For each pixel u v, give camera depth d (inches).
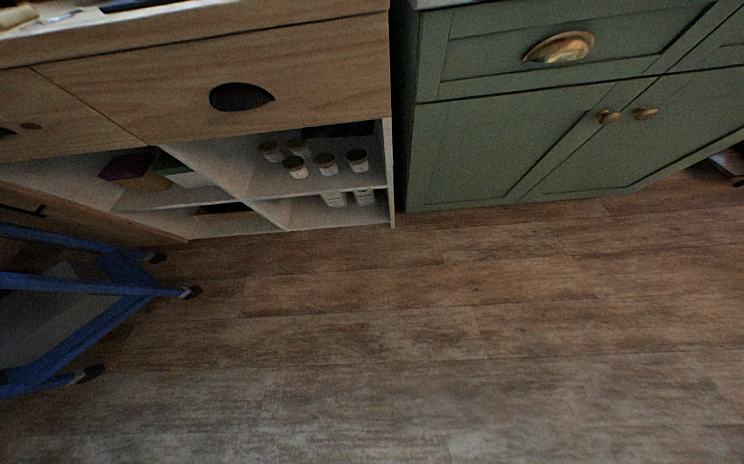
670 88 17.17
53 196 24.25
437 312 31.63
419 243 38.05
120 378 31.22
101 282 24.81
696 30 13.41
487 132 20.98
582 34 13.23
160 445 26.65
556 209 38.91
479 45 13.80
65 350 26.37
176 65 11.72
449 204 35.28
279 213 35.86
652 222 35.71
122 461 26.20
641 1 11.94
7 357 23.66
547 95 17.19
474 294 32.46
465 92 16.56
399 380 27.71
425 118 18.68
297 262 38.51
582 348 27.55
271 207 33.57
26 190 22.42
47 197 23.77
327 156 25.73
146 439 27.11
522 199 34.94
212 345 32.37
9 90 12.50
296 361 30.08
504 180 29.59
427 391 26.81
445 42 13.31
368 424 25.71
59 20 10.82
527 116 19.06
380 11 10.14
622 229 35.59
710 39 13.94
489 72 15.47
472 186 30.68
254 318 33.91
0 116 14.01
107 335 34.87
